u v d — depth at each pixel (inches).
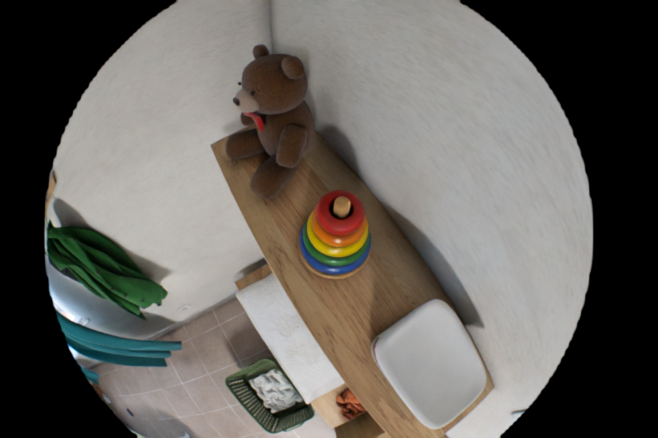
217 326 65.78
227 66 16.63
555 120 2.66
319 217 11.43
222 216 36.33
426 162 10.88
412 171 12.27
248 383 58.55
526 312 7.49
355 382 12.27
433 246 13.80
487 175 7.69
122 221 22.92
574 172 2.74
